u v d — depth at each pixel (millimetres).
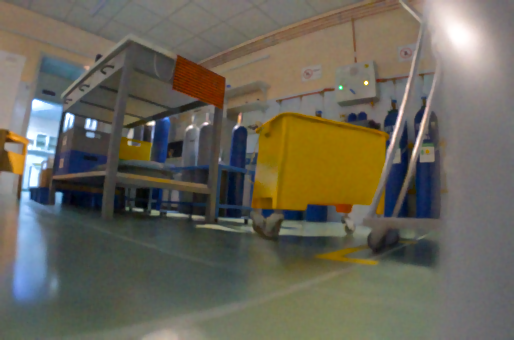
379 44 2963
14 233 504
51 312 191
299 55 3680
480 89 54
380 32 2964
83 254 430
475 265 54
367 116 2986
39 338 146
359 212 2916
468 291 55
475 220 57
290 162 1009
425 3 89
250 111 4114
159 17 3782
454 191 72
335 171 1064
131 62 1294
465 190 63
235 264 494
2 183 3135
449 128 77
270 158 1111
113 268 371
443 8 69
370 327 221
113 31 4096
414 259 590
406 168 2474
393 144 680
